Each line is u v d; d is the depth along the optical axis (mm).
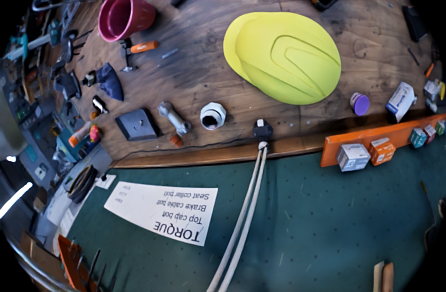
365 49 176
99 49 315
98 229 343
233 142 498
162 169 542
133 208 405
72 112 749
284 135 435
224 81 362
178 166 563
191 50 317
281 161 378
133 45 313
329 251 148
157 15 249
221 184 389
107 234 320
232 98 391
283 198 288
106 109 506
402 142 165
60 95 1733
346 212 187
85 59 340
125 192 494
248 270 184
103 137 674
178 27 274
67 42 491
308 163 334
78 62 347
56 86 313
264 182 345
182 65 349
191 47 311
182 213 345
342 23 165
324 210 220
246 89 365
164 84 396
